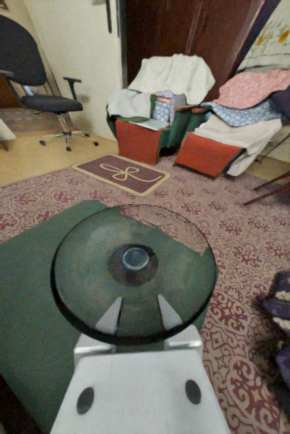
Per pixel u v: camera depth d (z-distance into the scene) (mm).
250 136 870
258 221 905
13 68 1048
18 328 177
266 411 363
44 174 1036
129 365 55
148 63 1072
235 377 401
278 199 1127
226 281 599
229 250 717
